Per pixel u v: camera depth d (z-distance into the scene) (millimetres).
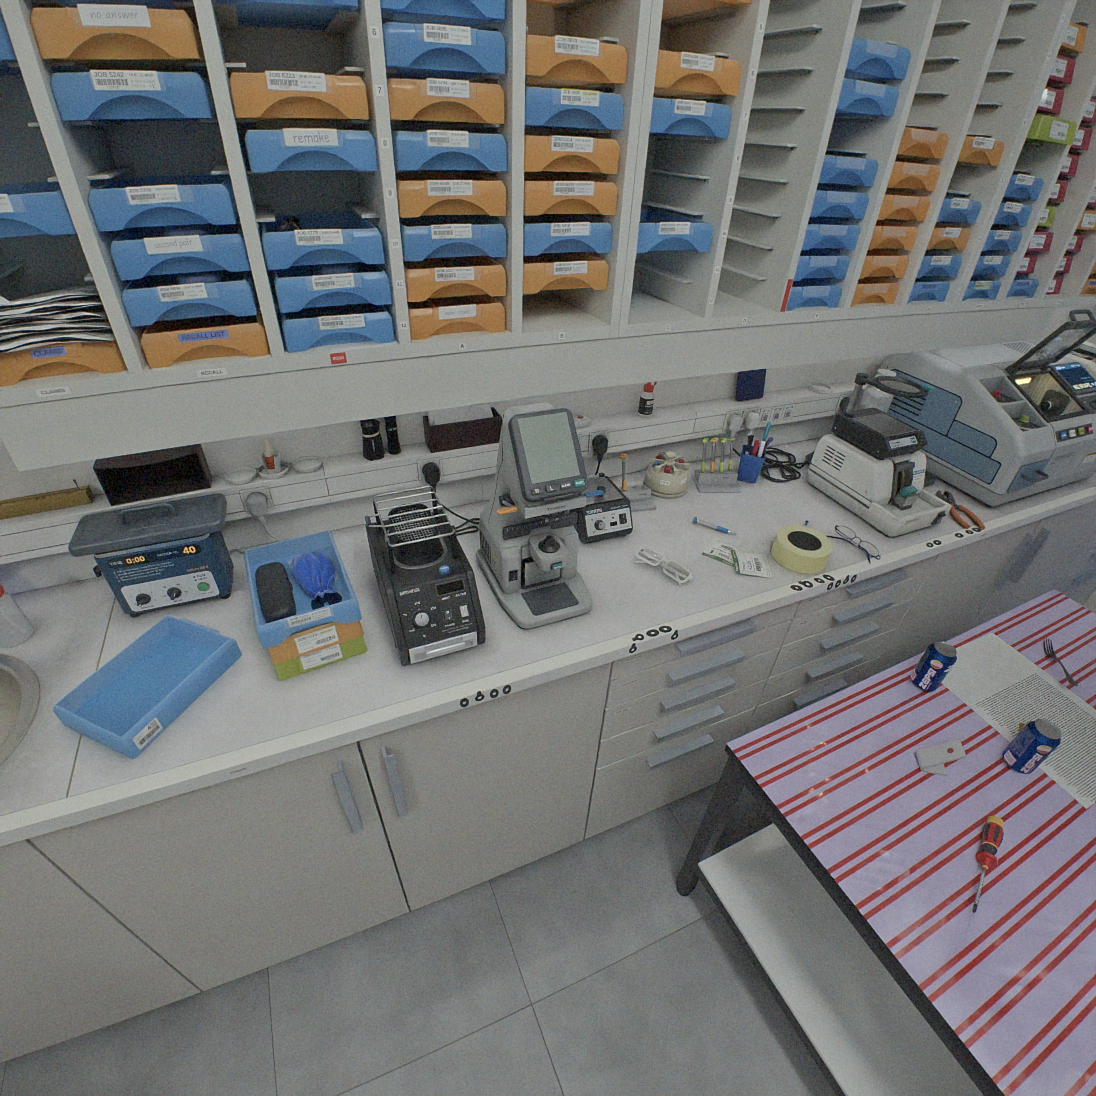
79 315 744
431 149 786
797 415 1700
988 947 864
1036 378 1670
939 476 1665
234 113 719
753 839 1473
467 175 987
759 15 836
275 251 778
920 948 864
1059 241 1449
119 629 1064
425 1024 1304
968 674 1342
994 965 842
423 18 759
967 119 1093
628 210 936
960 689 1303
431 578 1003
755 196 1169
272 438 1184
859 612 1421
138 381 790
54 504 1045
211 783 851
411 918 1492
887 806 1063
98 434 810
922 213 1201
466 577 1018
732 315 1150
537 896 1553
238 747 876
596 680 1146
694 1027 1318
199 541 1049
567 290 1175
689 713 1396
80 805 783
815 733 1195
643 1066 1254
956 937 877
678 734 1383
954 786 1099
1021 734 1103
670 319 1100
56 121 604
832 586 1282
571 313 1105
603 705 1211
